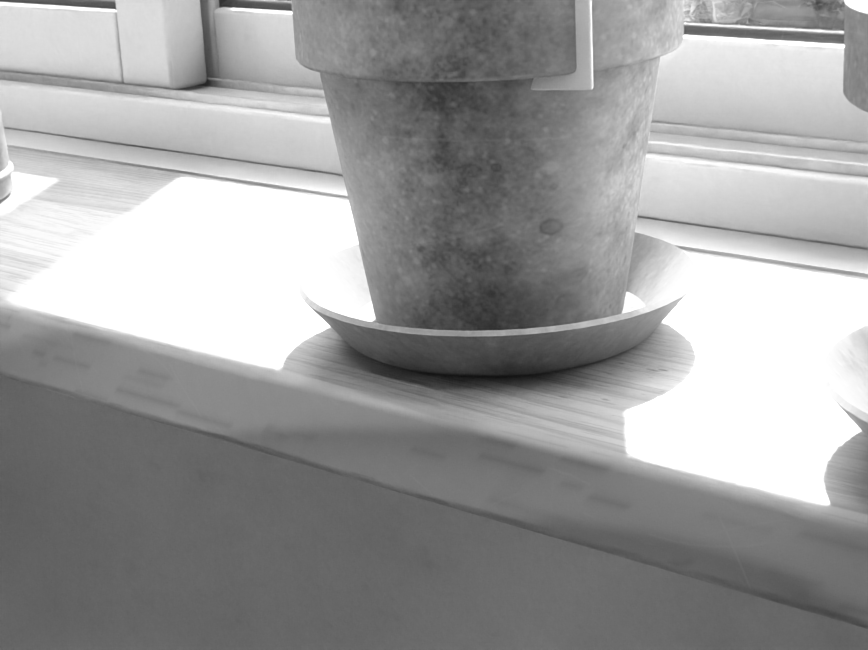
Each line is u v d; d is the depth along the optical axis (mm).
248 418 581
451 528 818
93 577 1028
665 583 741
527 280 544
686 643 742
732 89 748
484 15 502
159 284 675
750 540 458
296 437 568
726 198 706
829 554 443
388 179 542
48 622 1074
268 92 930
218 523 935
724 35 751
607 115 532
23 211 808
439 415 524
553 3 503
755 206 698
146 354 609
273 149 873
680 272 591
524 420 511
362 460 550
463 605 826
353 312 605
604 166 540
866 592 439
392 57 513
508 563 799
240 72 947
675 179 719
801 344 565
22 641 1100
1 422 1049
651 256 616
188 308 641
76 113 971
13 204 823
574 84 512
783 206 689
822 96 721
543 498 503
